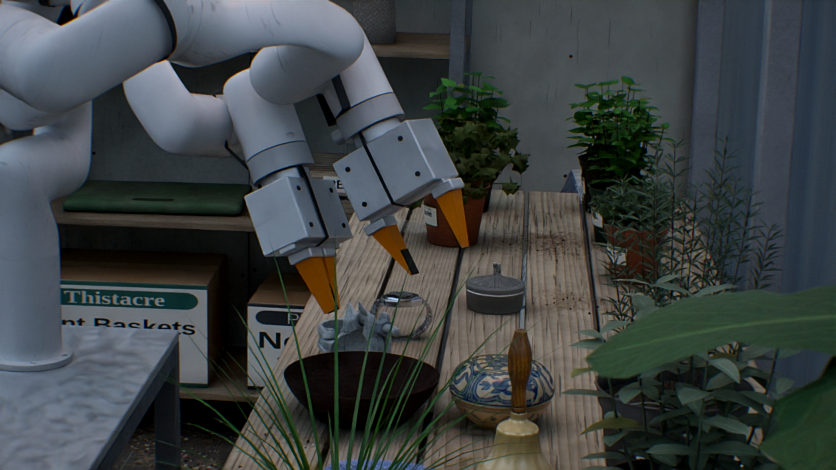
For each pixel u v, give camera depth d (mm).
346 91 1897
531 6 4117
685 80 4136
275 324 3945
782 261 2964
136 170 4293
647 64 4133
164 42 1633
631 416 1557
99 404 2124
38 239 2220
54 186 2230
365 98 1894
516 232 2862
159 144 1937
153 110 1928
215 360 4099
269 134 1917
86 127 2291
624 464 1397
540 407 1858
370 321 2012
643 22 4107
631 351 291
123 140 4276
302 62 1829
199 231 4322
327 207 1942
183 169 4284
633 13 4103
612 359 291
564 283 2532
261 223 1897
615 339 303
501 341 2223
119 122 4265
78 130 2288
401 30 4155
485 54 4155
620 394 1267
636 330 303
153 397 2290
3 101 2173
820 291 299
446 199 1884
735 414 1559
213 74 4216
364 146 1901
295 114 1947
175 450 2478
